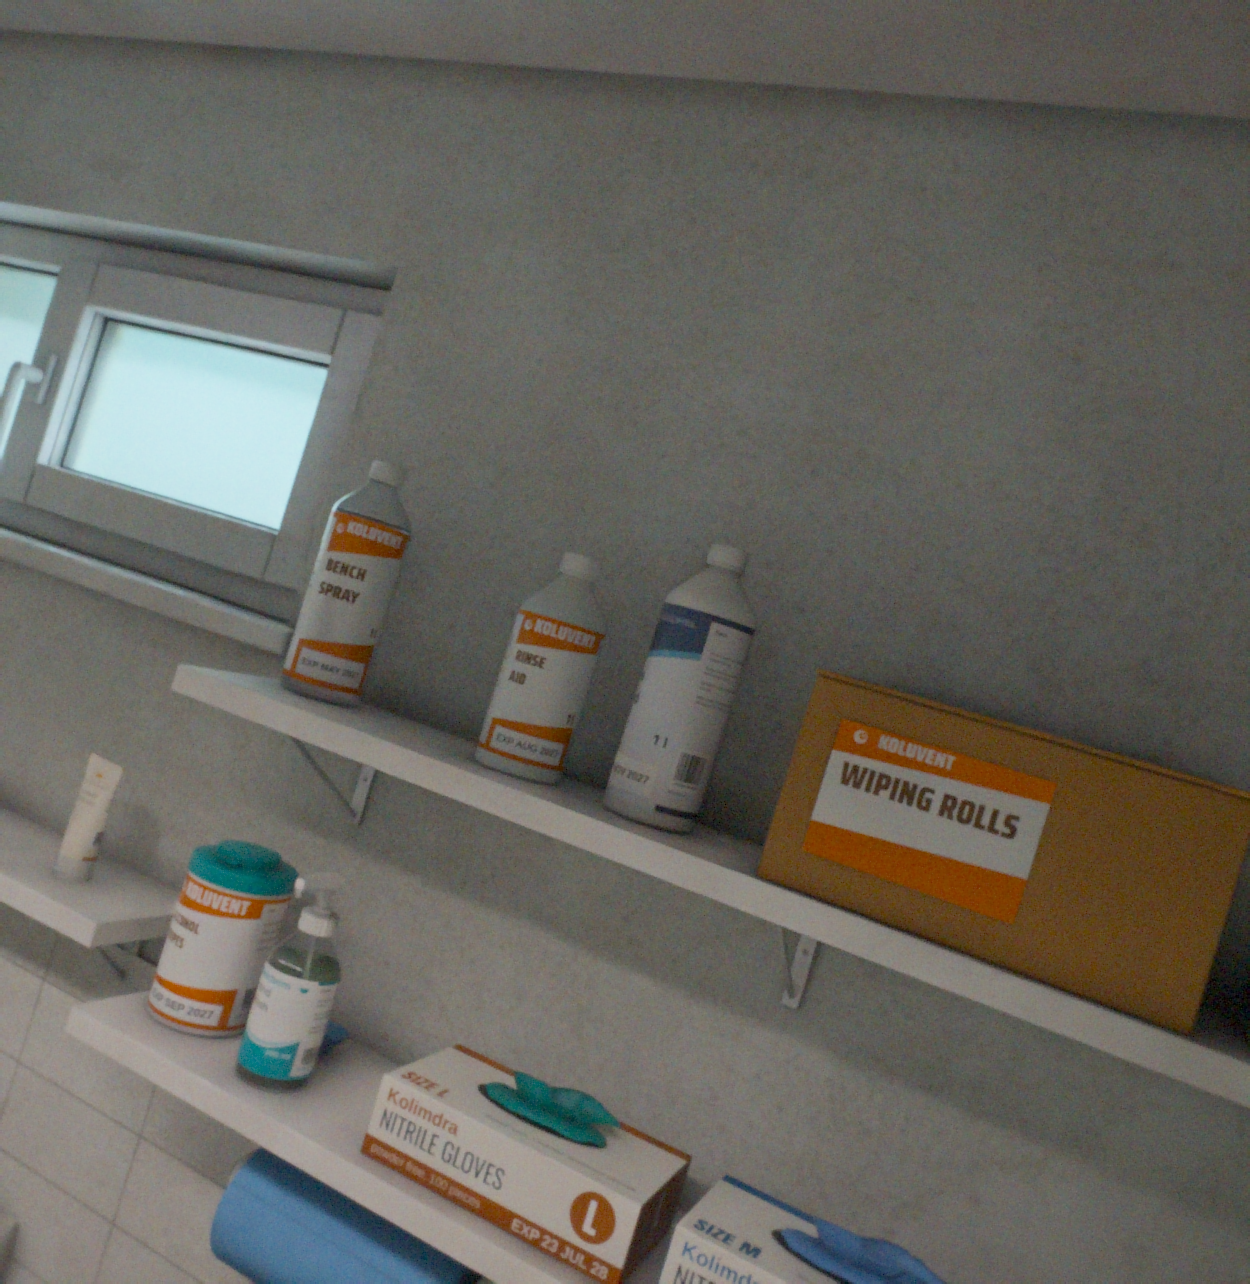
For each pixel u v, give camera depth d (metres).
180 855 1.259
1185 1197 0.858
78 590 1.366
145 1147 1.221
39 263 1.573
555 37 1.135
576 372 1.142
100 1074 1.256
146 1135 1.222
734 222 1.096
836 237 1.055
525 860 1.099
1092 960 0.730
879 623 0.997
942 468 0.992
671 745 0.905
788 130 1.086
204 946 1.041
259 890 1.050
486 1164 0.884
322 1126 0.949
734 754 1.032
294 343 1.353
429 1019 1.118
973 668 0.962
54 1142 1.269
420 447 1.203
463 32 1.180
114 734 1.317
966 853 0.764
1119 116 0.971
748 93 1.107
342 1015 1.156
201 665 1.280
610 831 0.854
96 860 1.274
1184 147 0.948
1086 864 0.737
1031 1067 0.909
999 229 0.998
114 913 1.125
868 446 1.019
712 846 0.908
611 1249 0.840
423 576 1.182
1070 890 0.739
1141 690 0.911
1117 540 0.931
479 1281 0.982
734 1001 1.005
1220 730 0.886
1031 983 0.731
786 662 1.024
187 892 1.056
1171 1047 0.697
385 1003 1.139
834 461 1.030
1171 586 0.912
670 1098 1.017
